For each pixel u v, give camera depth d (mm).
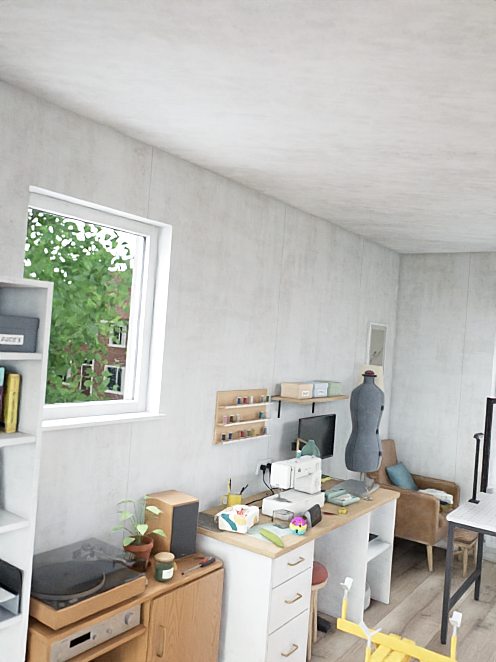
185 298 2981
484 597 4044
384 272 5062
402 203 3473
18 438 1882
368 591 3723
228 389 3322
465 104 2018
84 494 2521
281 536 2816
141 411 2894
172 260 2887
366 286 4774
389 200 3424
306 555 2873
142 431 2784
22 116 2183
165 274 2882
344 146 2541
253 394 3509
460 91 1920
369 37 1625
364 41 1648
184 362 3002
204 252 3083
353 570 3532
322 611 3641
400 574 4342
